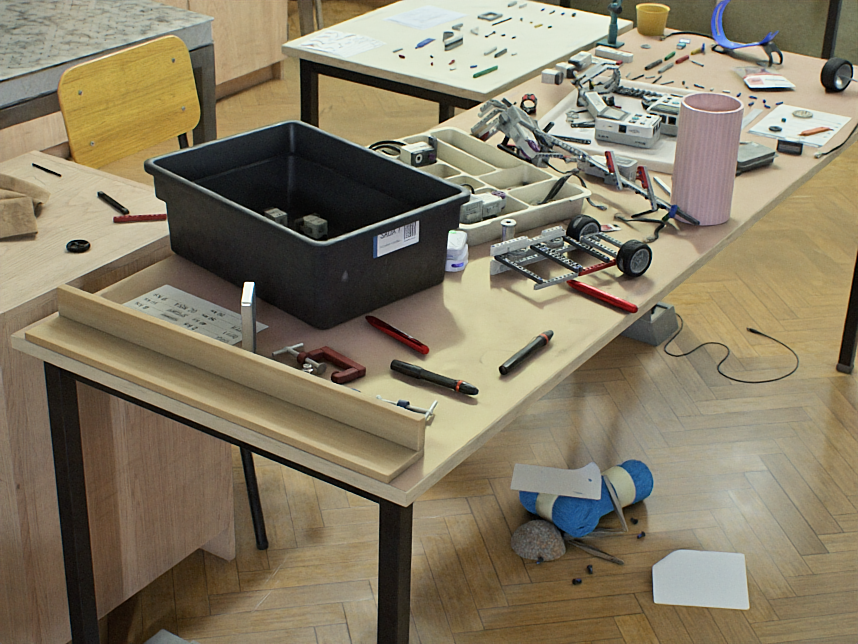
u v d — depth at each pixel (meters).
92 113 2.884
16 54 3.022
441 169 2.640
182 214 2.304
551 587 2.806
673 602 2.774
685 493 3.101
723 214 2.527
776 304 3.900
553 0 5.839
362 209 2.403
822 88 3.201
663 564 2.841
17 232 2.391
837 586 2.834
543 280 2.318
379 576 1.912
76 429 2.195
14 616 2.433
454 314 2.206
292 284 2.153
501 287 2.291
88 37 3.139
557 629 2.697
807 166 2.787
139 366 2.016
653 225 2.520
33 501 2.338
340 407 1.891
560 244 2.396
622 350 3.650
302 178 2.493
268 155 2.475
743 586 2.802
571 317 2.208
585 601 2.772
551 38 3.473
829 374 3.572
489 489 3.093
